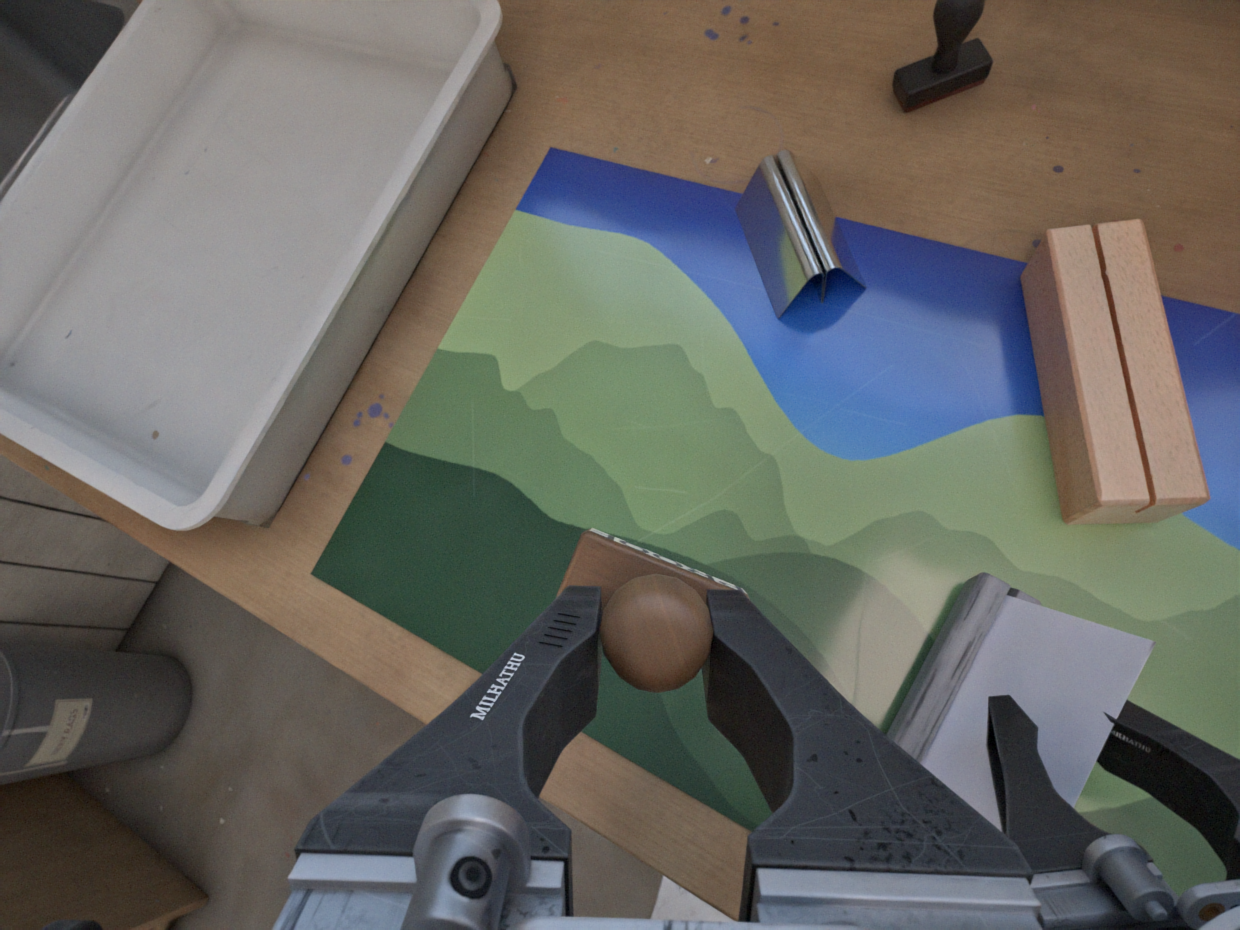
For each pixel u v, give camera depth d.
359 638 0.414
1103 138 0.396
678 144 0.468
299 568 0.439
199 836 1.356
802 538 0.367
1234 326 0.348
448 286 0.478
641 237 0.450
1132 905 0.182
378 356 0.475
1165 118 0.391
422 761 0.115
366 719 1.345
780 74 0.465
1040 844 0.207
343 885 0.095
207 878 1.326
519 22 0.540
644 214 0.455
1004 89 0.421
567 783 0.360
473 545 0.413
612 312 0.439
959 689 0.304
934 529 0.353
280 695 1.406
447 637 0.399
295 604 0.431
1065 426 0.329
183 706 1.427
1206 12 0.404
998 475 0.353
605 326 0.437
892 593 0.349
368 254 0.422
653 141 0.473
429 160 0.457
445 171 0.476
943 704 0.301
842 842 0.101
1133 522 0.330
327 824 0.102
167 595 1.547
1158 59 0.402
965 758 0.285
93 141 0.550
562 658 0.142
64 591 1.375
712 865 0.332
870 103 0.441
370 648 0.410
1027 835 0.211
